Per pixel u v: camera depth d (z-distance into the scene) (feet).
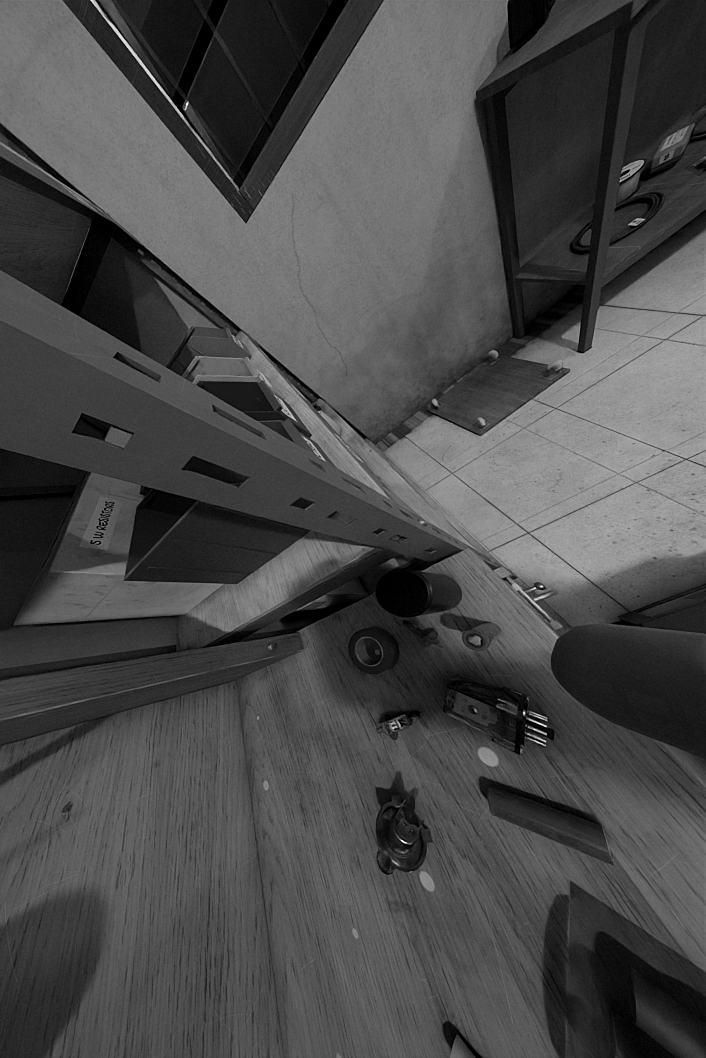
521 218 2.890
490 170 2.504
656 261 3.244
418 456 4.488
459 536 1.914
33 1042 0.553
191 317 2.740
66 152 1.804
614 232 2.676
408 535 0.731
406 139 2.199
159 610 1.249
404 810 0.687
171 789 0.942
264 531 0.883
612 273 2.621
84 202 1.495
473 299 3.462
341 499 0.470
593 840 0.499
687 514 2.388
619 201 2.734
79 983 0.621
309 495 0.430
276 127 2.003
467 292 3.366
